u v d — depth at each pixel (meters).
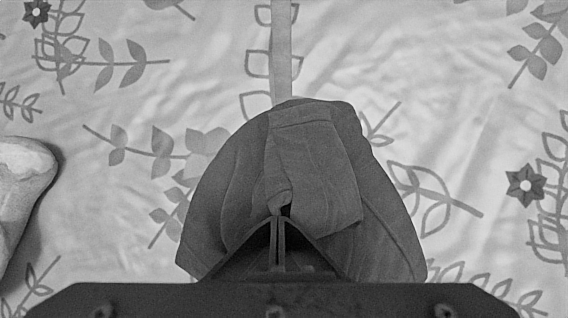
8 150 0.253
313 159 0.199
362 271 0.216
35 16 0.312
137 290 0.071
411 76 0.269
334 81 0.276
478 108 0.262
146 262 0.284
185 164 0.286
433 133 0.264
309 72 0.279
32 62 0.309
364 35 0.275
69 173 0.297
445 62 0.267
